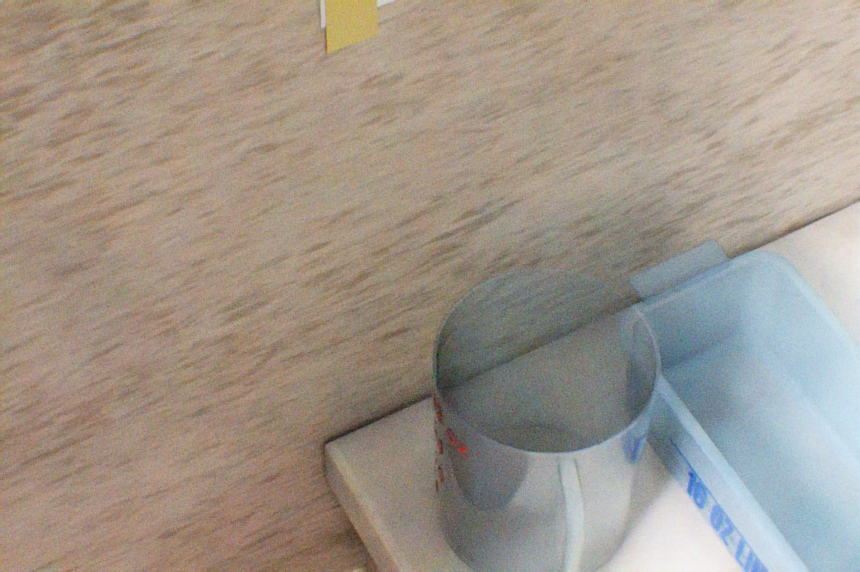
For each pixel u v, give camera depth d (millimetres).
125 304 873
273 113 830
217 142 825
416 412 1050
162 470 985
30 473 929
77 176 796
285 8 787
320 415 1022
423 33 841
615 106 953
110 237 835
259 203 869
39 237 811
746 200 1082
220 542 1065
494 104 903
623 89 946
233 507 1045
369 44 829
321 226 905
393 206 921
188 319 905
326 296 947
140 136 798
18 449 910
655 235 1060
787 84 1017
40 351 866
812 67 1017
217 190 848
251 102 818
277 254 903
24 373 872
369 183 899
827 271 1110
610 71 930
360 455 1033
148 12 749
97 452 945
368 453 1034
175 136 809
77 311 859
